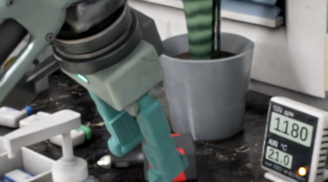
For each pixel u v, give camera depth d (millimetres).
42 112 1202
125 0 573
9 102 598
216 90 1078
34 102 1299
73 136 1117
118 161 1017
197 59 1109
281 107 980
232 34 1167
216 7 1116
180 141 1025
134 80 590
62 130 720
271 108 993
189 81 1075
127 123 697
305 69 1177
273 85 1258
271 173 1004
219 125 1105
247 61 1090
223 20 1289
